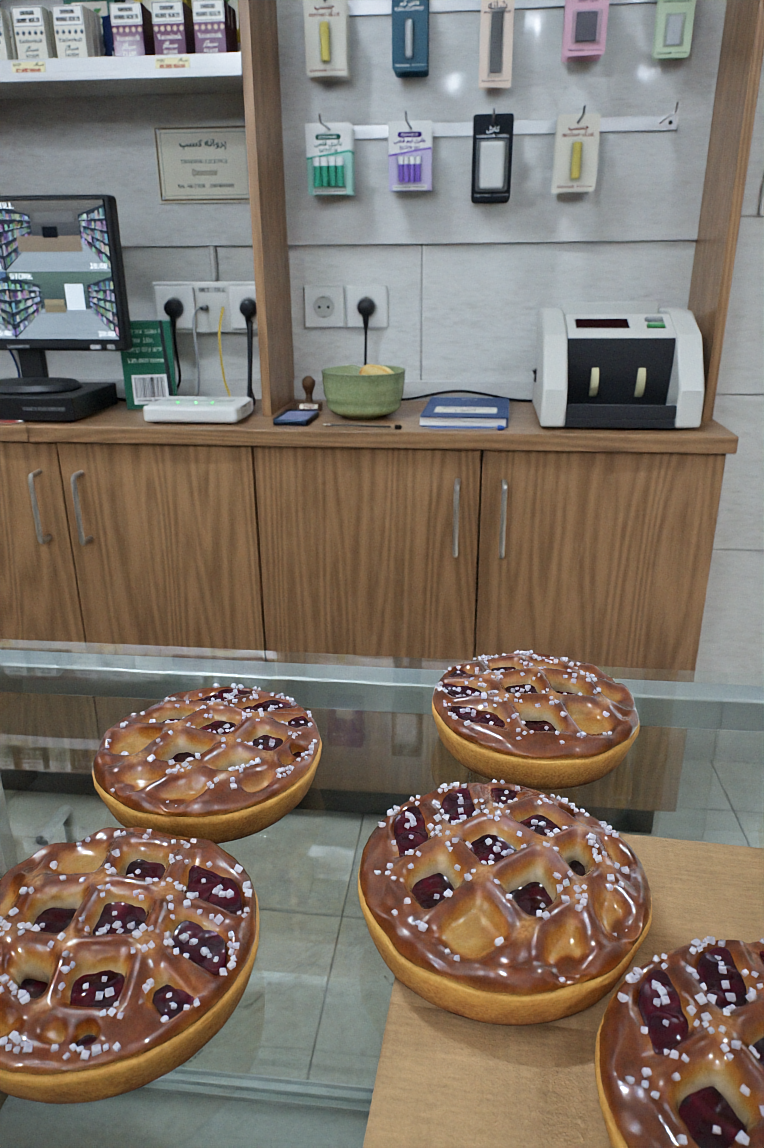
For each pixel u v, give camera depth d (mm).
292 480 1516
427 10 1462
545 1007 267
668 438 1395
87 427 1512
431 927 281
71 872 320
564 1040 273
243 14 1370
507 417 1463
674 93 1514
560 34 1503
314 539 1551
